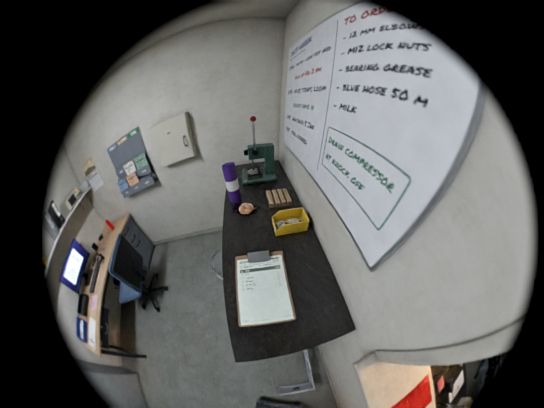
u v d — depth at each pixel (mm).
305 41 220
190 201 1366
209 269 1514
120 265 597
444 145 102
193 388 649
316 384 850
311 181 695
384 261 325
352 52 131
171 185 1119
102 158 396
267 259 649
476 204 81
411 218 216
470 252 101
